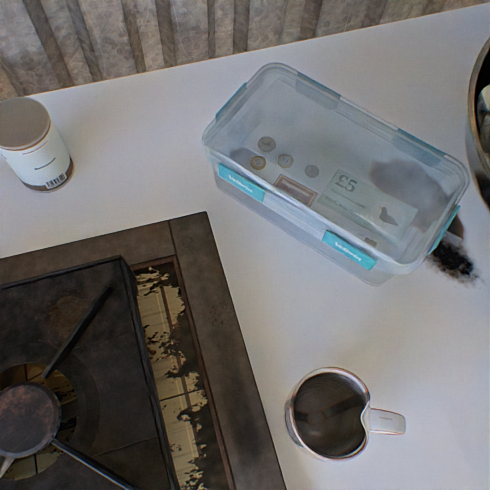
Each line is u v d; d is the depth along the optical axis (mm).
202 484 513
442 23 821
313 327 603
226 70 761
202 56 820
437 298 625
